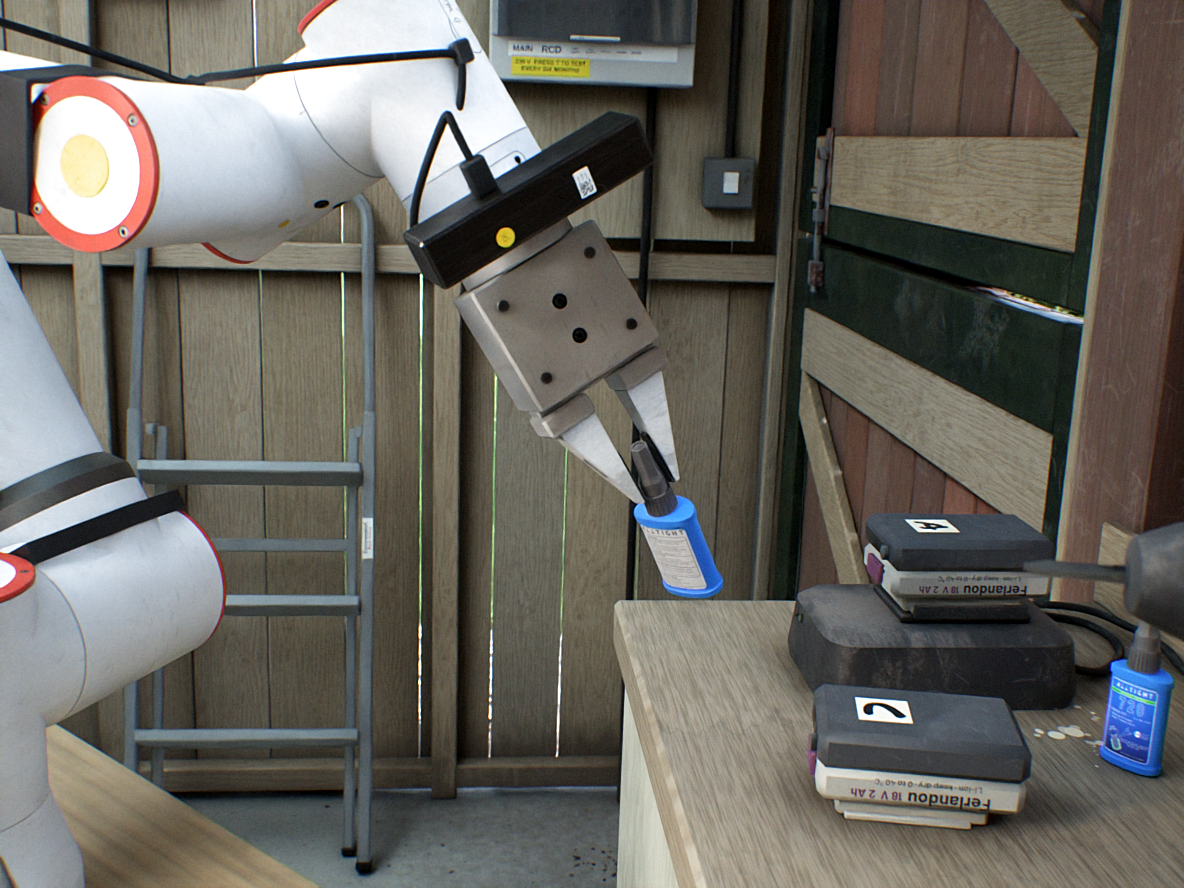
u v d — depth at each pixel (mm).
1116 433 1105
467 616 2516
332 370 2384
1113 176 1116
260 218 682
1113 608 1082
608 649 2557
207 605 913
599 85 2252
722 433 2481
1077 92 1258
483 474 2454
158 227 610
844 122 2131
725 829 723
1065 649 888
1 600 734
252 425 2394
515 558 2497
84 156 599
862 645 874
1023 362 1368
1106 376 1124
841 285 2054
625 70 2160
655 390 726
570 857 2360
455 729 2516
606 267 699
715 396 2459
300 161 688
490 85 675
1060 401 1280
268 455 2410
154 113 596
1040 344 1328
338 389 2393
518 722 2575
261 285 2338
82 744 1019
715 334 2432
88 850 871
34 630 769
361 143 680
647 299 2405
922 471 1739
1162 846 721
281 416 2395
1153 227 1049
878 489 1927
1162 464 1056
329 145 681
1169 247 1025
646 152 634
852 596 951
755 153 2303
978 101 1561
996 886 676
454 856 2350
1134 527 1073
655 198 2305
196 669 2492
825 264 2149
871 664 875
